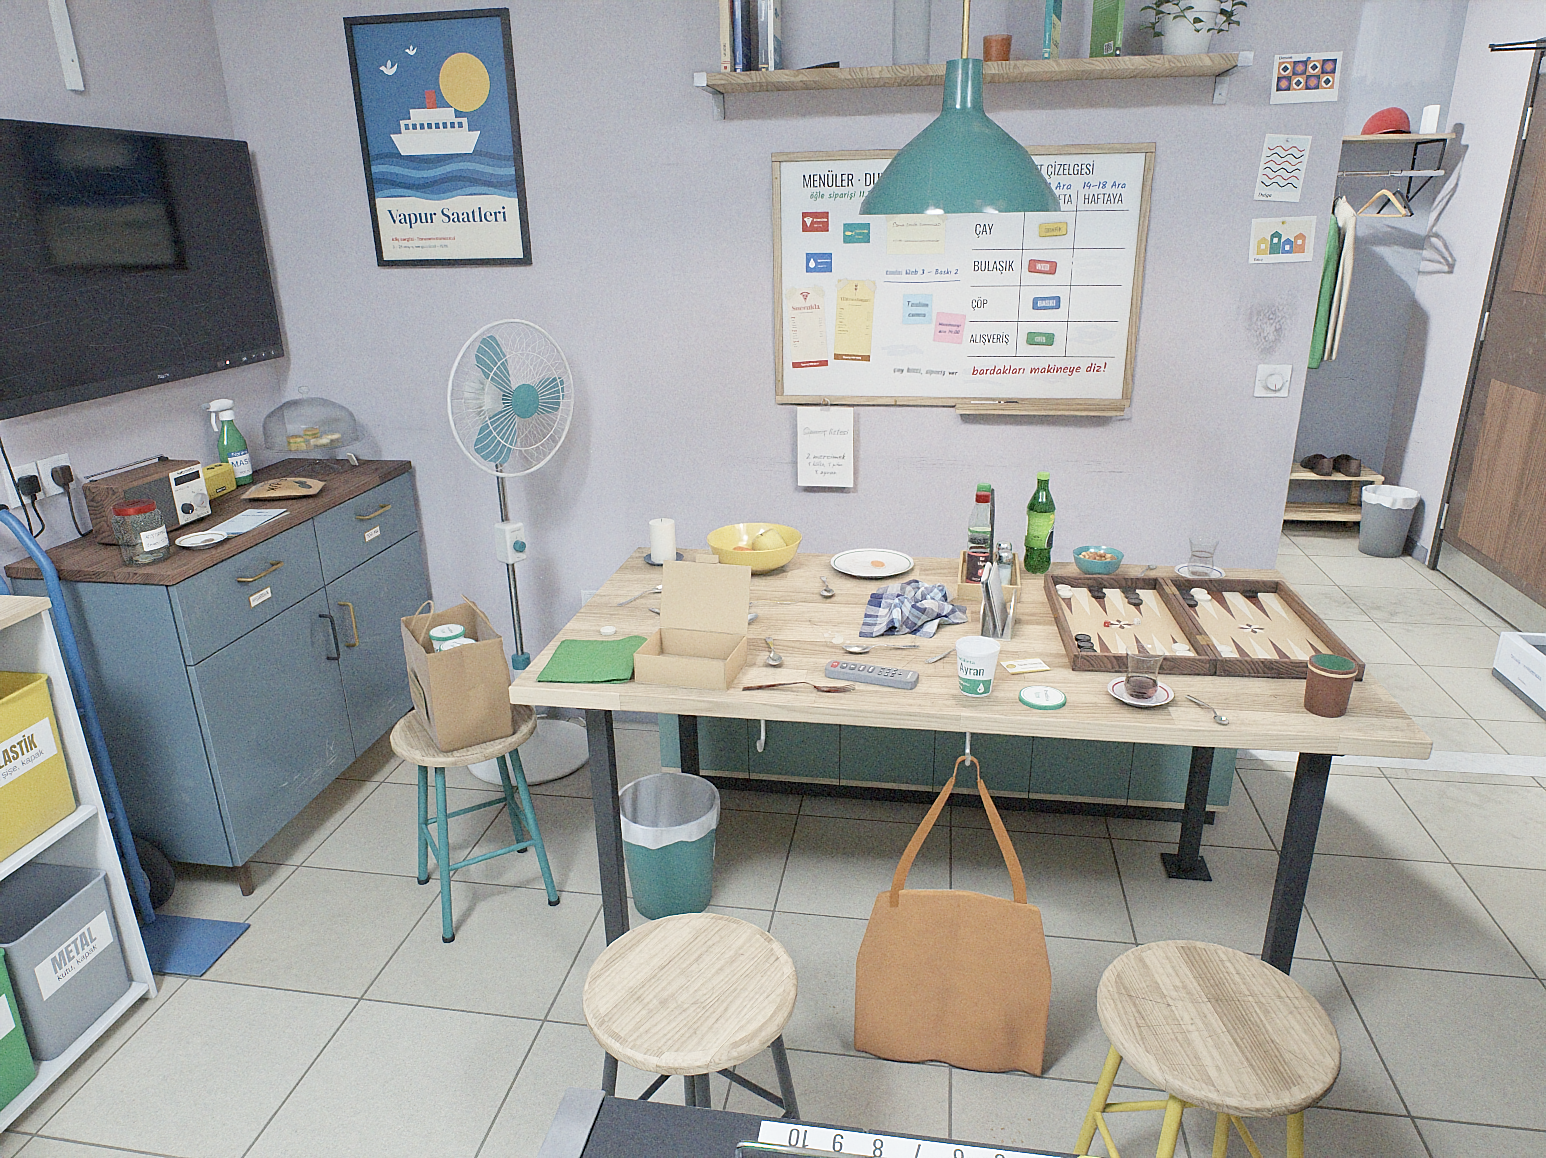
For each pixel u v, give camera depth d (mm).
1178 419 2665
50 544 2286
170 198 2495
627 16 2551
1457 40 4345
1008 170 1628
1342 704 1608
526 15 2589
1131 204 2499
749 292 2736
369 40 2661
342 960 2218
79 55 2304
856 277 2665
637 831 2213
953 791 2701
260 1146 1771
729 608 1846
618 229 2736
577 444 2966
